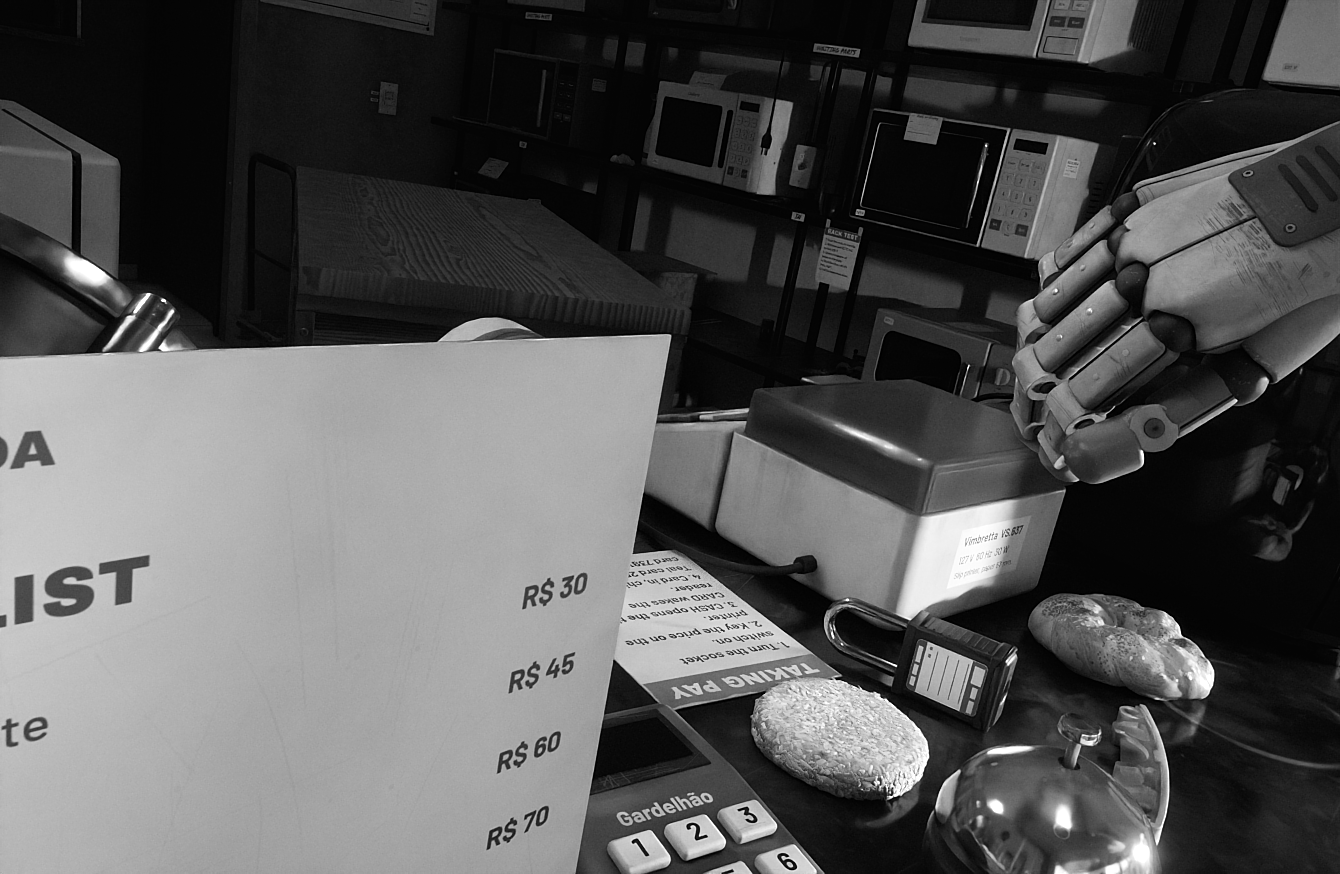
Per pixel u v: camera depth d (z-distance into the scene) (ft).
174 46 15.756
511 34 15.302
